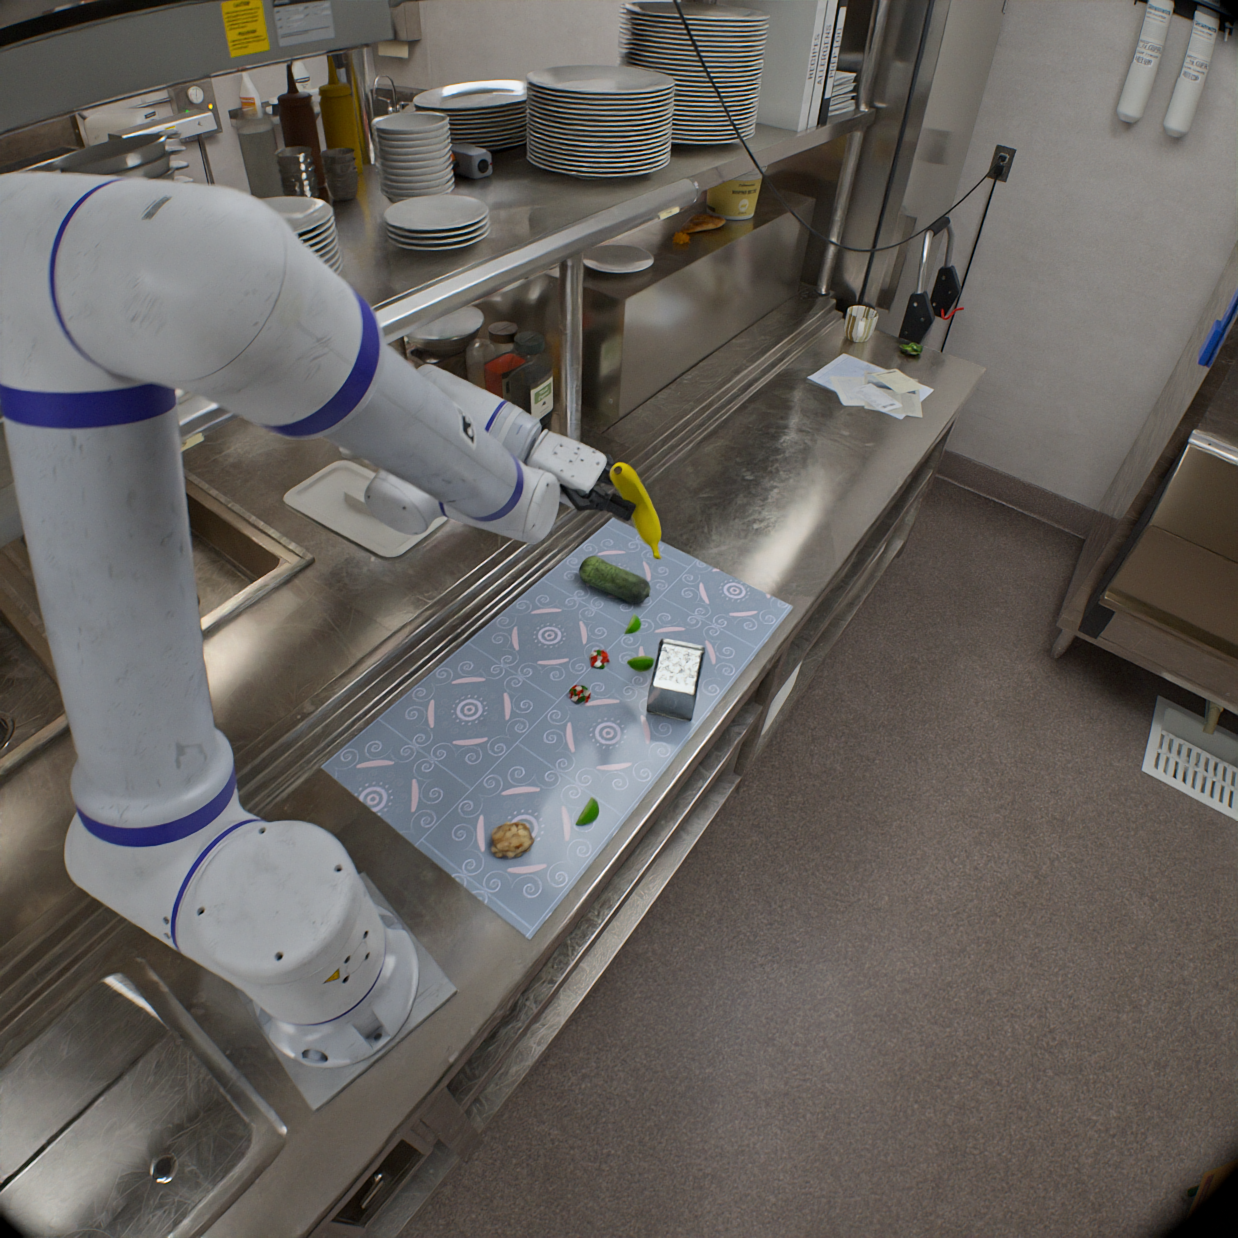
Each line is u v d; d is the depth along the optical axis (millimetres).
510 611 1346
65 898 896
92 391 496
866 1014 1655
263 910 669
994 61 2187
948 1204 1369
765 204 2008
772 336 2050
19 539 1379
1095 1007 1648
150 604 595
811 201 2055
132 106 2882
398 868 1004
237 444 1620
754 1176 1421
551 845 1032
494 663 1259
